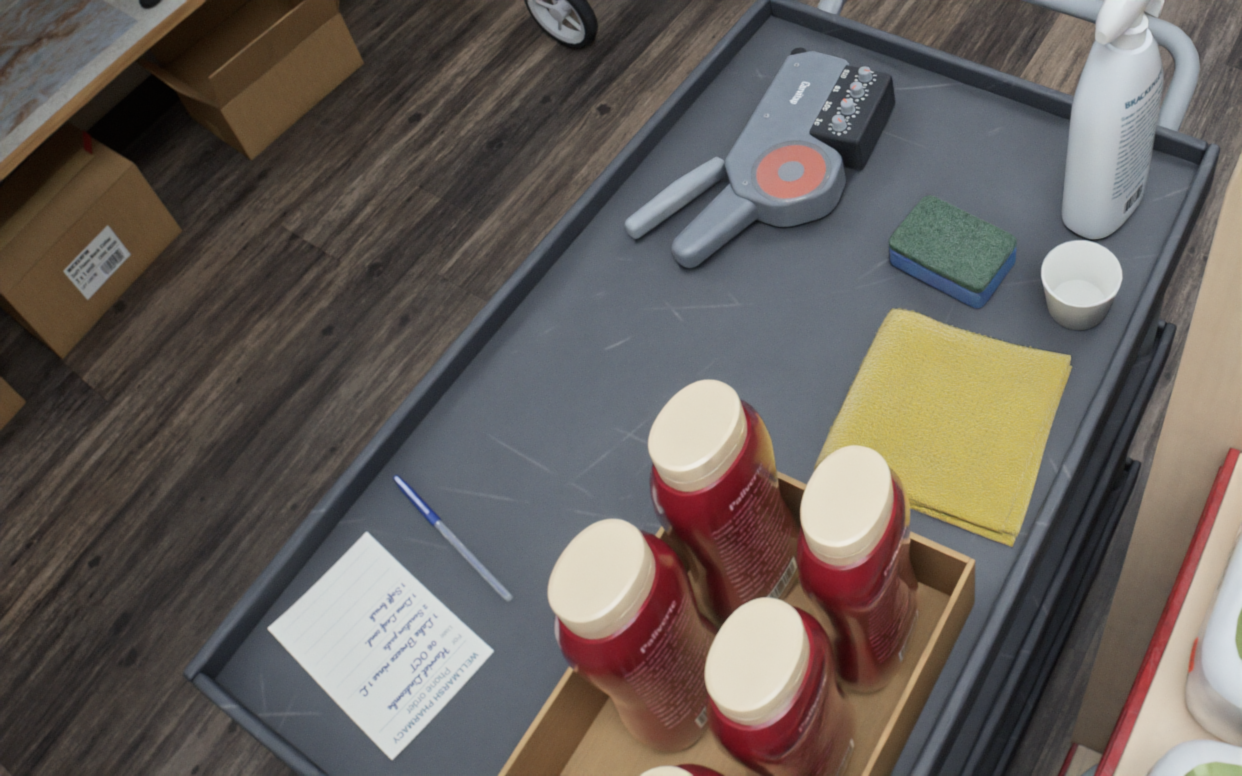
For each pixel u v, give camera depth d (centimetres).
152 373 180.7
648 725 65.7
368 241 203.8
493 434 87.9
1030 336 96.0
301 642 74.2
